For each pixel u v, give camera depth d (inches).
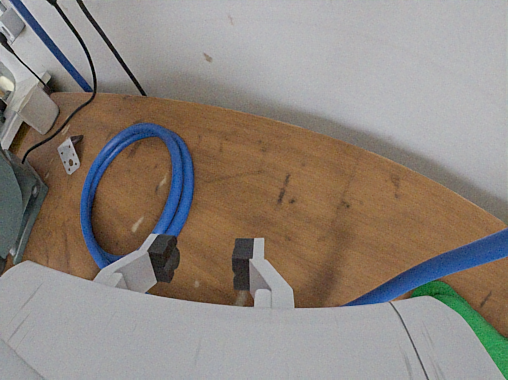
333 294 6.01
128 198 9.61
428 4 3.30
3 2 10.01
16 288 2.40
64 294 2.42
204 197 8.47
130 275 3.62
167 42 11.10
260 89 11.42
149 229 8.69
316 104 10.23
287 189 7.64
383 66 6.31
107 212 9.74
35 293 2.37
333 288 6.08
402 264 5.55
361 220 6.49
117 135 10.11
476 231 4.64
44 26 12.77
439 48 4.07
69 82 22.55
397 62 5.75
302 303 6.21
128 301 2.38
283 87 10.45
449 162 7.14
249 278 3.68
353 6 5.14
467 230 4.84
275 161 8.15
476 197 6.94
